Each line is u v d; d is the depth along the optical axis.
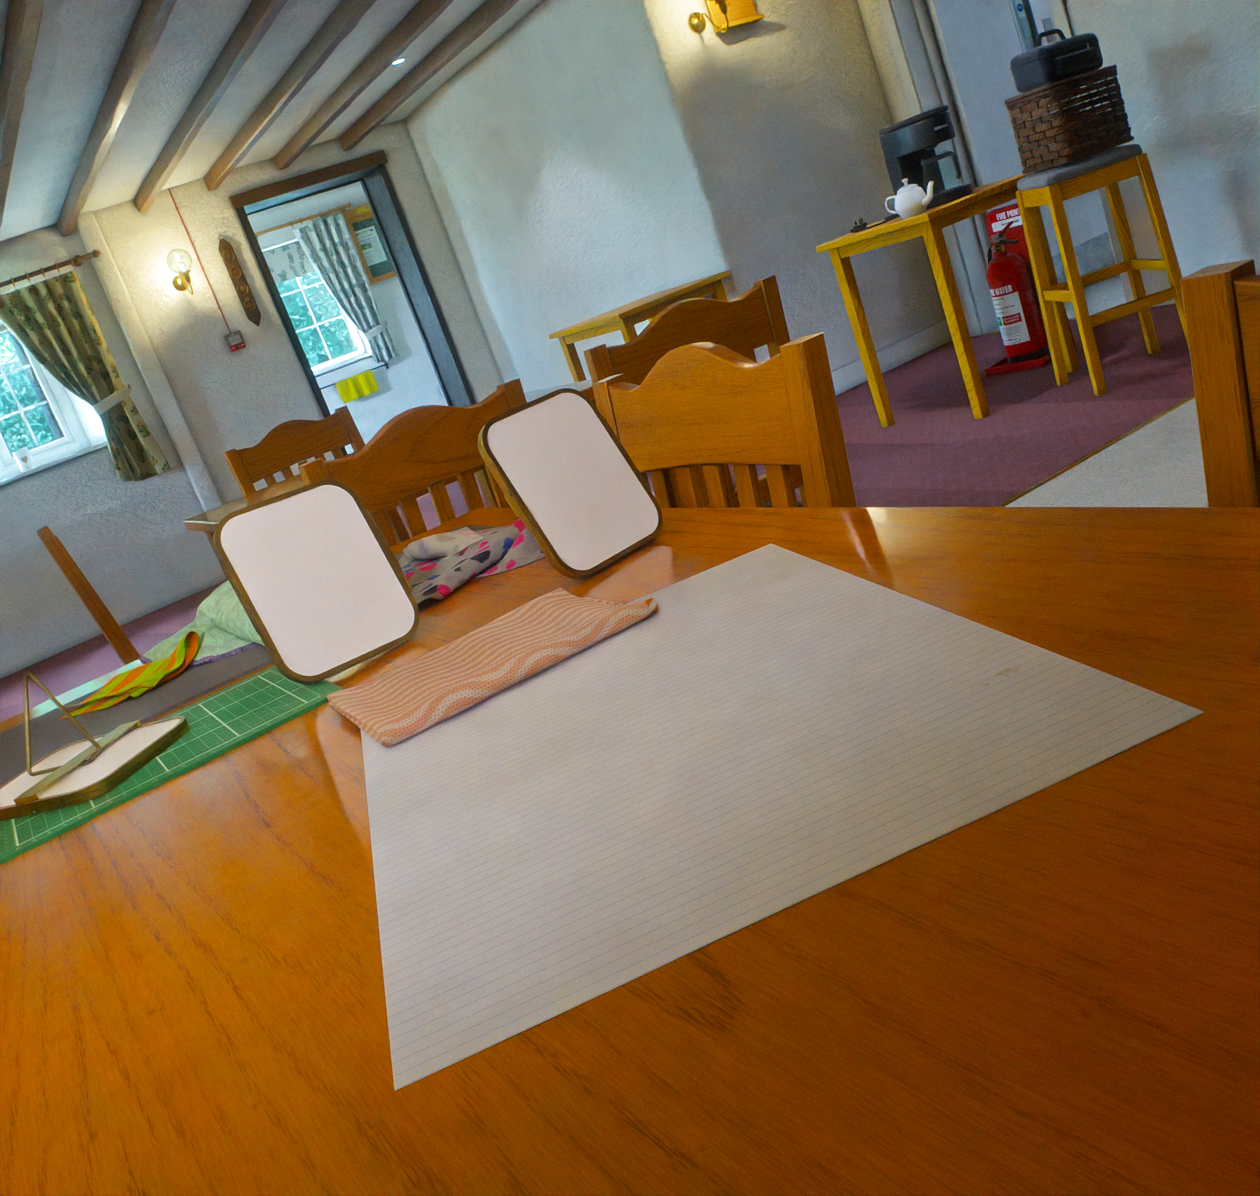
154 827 0.704
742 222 5.503
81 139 5.094
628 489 0.948
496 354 7.920
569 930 0.425
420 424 1.712
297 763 0.723
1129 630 0.494
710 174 5.405
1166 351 4.260
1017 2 6.209
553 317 7.052
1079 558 0.589
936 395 4.959
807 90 5.619
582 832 0.495
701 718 0.565
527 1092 0.348
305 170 7.300
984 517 0.703
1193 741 0.397
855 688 0.535
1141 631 0.489
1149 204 3.855
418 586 1.068
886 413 4.691
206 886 0.588
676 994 0.367
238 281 7.135
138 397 6.949
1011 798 0.404
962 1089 0.289
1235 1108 0.253
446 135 7.187
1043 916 0.340
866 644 0.580
